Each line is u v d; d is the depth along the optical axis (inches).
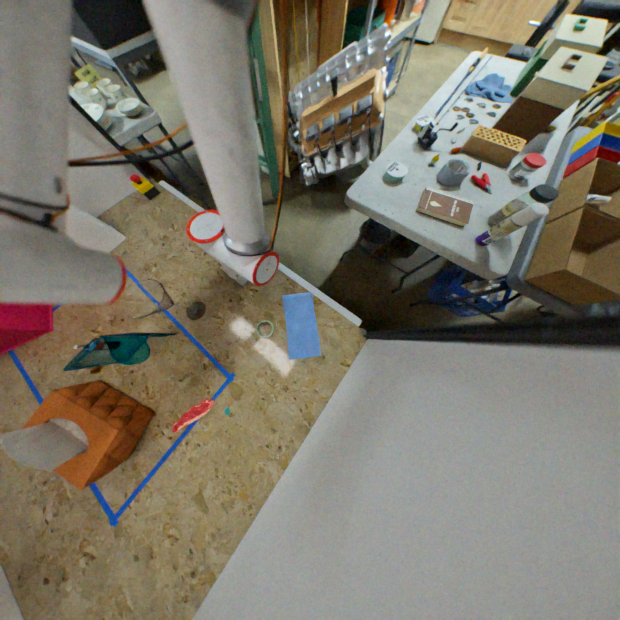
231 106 6.31
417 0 68.21
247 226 10.99
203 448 16.51
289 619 6.36
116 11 33.78
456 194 24.79
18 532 14.83
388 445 7.52
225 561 13.94
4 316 17.82
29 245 5.32
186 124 8.66
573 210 20.28
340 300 49.85
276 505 12.92
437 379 7.52
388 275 52.17
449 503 4.58
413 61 96.66
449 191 25.02
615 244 19.00
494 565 3.41
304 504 10.02
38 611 13.28
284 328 20.23
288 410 17.41
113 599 13.40
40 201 6.54
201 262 23.59
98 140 22.67
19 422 17.63
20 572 14.01
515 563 3.24
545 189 18.10
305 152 48.53
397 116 79.47
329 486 9.14
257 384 18.28
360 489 7.32
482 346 6.67
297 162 65.75
